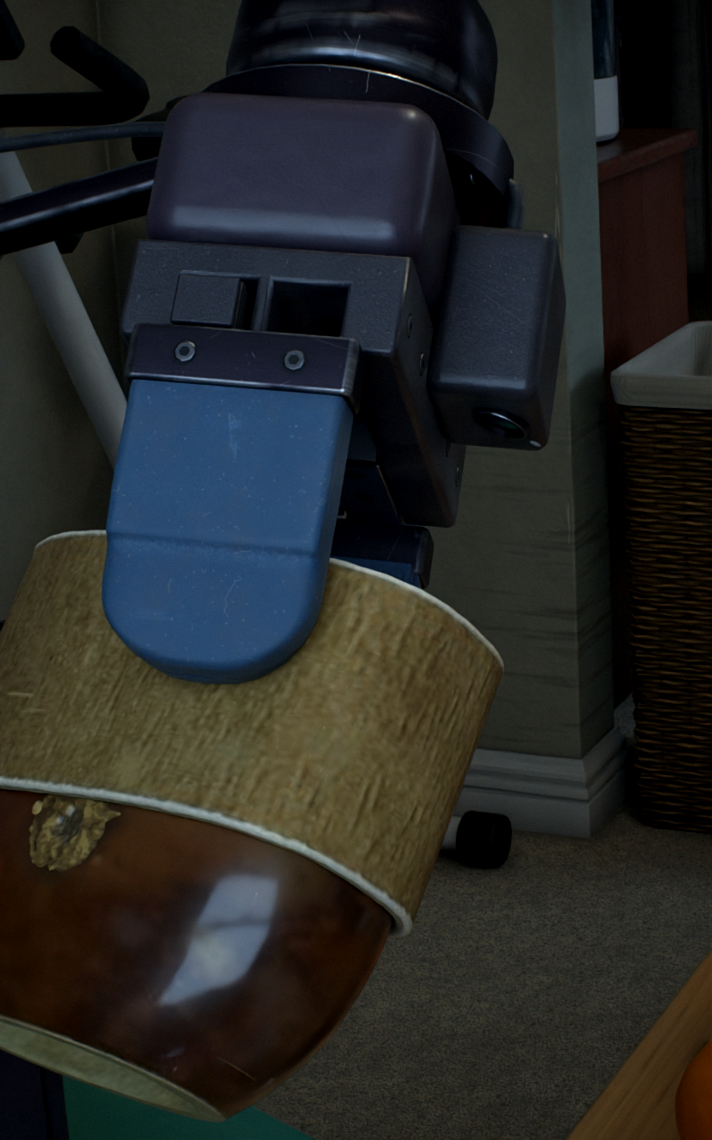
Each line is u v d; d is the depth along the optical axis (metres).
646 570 2.832
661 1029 0.823
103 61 1.965
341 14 0.479
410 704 0.422
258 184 0.446
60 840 0.431
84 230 0.520
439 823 0.429
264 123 0.450
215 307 0.431
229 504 0.419
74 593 0.463
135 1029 0.407
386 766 0.418
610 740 2.964
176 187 0.449
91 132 0.522
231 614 0.415
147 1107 1.063
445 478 0.500
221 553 0.418
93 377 2.364
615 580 3.085
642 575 2.823
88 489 2.974
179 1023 0.404
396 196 0.441
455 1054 2.386
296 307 0.450
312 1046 0.416
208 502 0.420
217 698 0.424
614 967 2.553
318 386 0.422
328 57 0.478
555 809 2.905
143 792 0.420
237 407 0.424
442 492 0.500
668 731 2.879
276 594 0.415
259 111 0.451
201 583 0.417
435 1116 2.266
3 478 2.805
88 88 2.901
